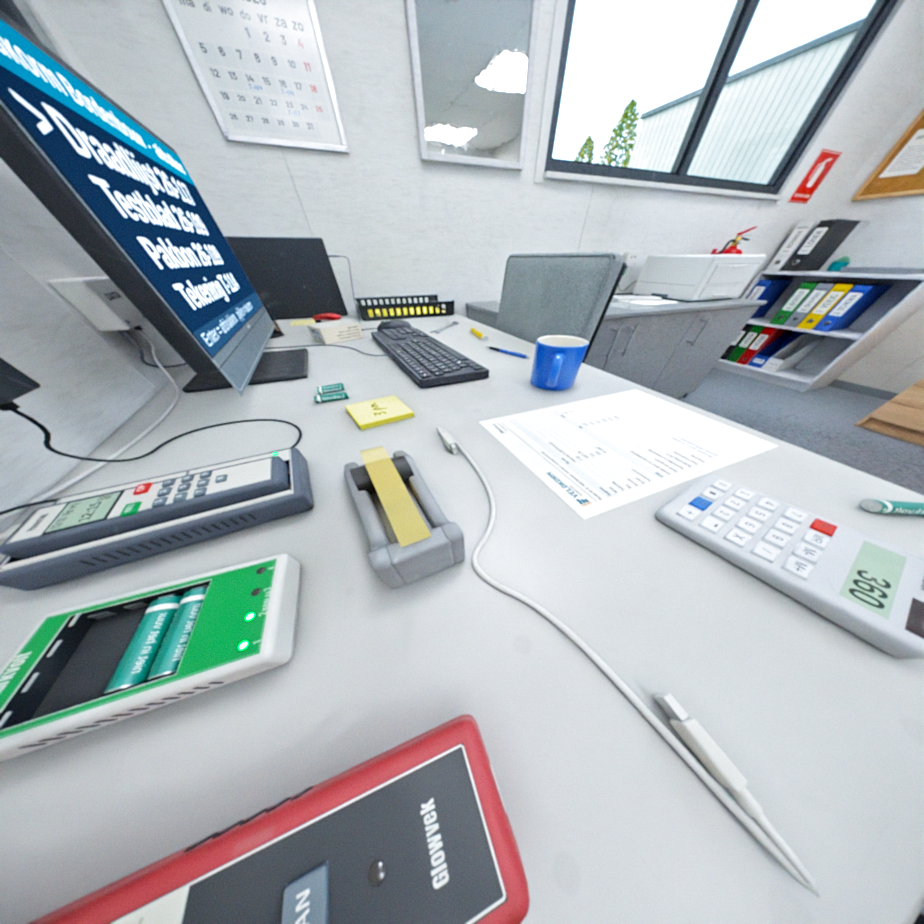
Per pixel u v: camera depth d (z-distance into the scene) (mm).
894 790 119
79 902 88
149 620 152
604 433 359
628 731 134
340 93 808
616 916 97
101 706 122
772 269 1911
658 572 202
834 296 1712
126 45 653
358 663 157
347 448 333
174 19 646
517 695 145
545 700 144
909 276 1464
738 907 98
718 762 118
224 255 531
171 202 383
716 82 1123
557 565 206
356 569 204
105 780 122
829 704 142
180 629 148
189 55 683
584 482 281
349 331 751
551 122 1030
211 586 167
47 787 121
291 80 759
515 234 1242
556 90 974
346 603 184
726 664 156
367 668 155
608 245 1435
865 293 1610
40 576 181
